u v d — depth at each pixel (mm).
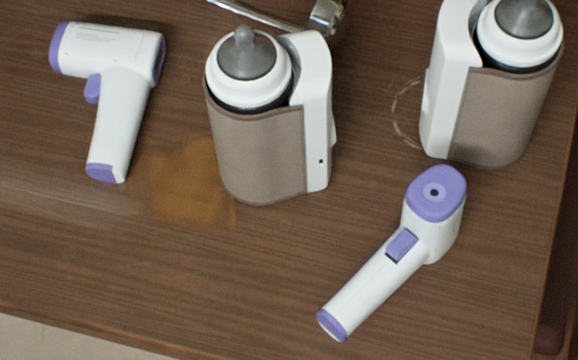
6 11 1067
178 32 1051
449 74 857
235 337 904
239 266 934
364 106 1008
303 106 834
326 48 836
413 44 1040
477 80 854
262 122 834
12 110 1013
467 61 839
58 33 1001
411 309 912
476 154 955
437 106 901
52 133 1000
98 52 990
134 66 986
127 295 923
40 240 949
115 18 1061
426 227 862
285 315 912
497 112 887
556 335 1194
